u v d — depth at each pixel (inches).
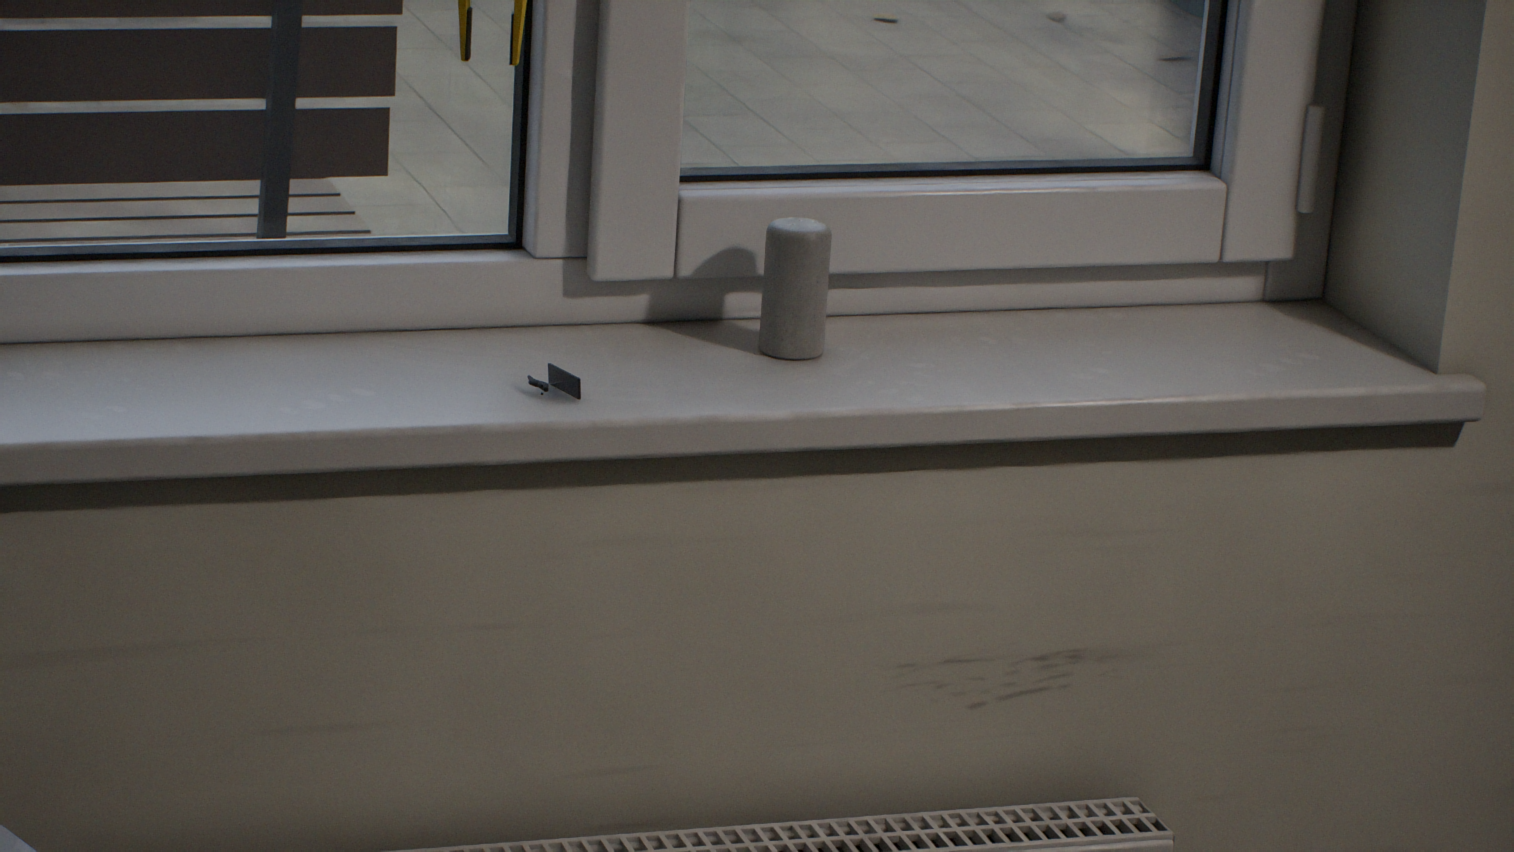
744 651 108.38
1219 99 115.07
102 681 103.18
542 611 106.15
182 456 100.50
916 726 110.84
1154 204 114.24
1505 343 111.88
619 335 110.71
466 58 96.57
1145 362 111.12
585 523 105.56
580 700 107.46
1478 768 116.98
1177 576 111.54
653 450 104.27
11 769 103.33
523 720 107.18
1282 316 116.23
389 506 103.73
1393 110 113.19
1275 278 117.28
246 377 105.23
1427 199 111.55
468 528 104.62
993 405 106.82
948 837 109.37
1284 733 114.53
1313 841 116.21
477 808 107.75
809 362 109.33
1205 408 108.68
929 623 109.75
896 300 113.92
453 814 107.60
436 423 102.50
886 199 111.72
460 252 110.50
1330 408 109.84
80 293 106.75
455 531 104.54
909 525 108.44
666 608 107.20
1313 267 117.52
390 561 104.32
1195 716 113.42
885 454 107.43
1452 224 110.25
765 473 106.58
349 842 106.99
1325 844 116.38
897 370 109.09
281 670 104.55
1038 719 111.92
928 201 112.12
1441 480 112.93
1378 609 113.91
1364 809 116.33
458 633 105.66
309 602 104.07
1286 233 115.85
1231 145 114.48
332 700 105.30
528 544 105.30
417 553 104.46
